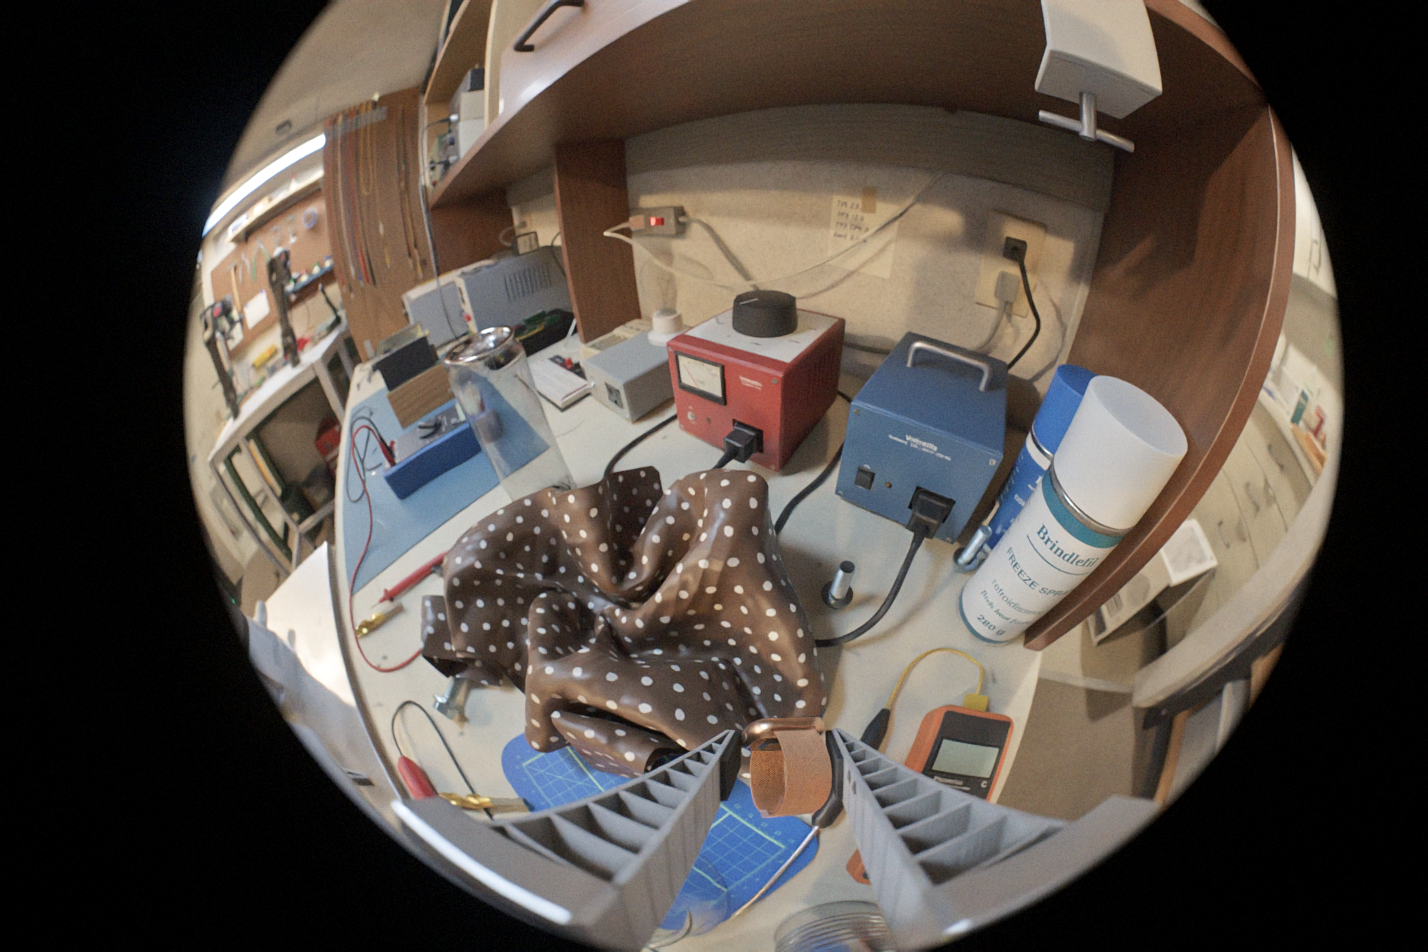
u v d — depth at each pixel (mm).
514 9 196
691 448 375
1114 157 175
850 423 265
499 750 99
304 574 124
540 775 94
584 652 127
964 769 94
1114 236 199
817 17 121
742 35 148
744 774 94
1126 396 111
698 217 544
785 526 291
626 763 87
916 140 297
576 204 486
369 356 607
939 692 159
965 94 204
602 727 103
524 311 676
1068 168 216
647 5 109
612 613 188
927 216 359
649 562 195
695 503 224
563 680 109
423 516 251
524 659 160
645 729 139
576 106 252
